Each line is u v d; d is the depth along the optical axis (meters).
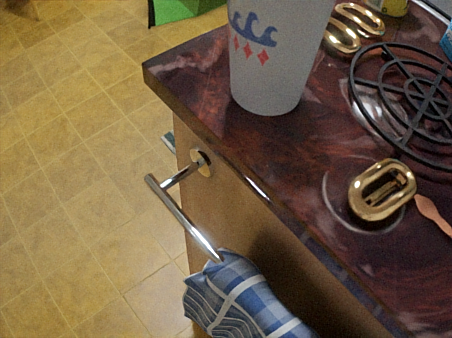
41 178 1.336
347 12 0.419
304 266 0.370
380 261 0.268
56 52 1.740
